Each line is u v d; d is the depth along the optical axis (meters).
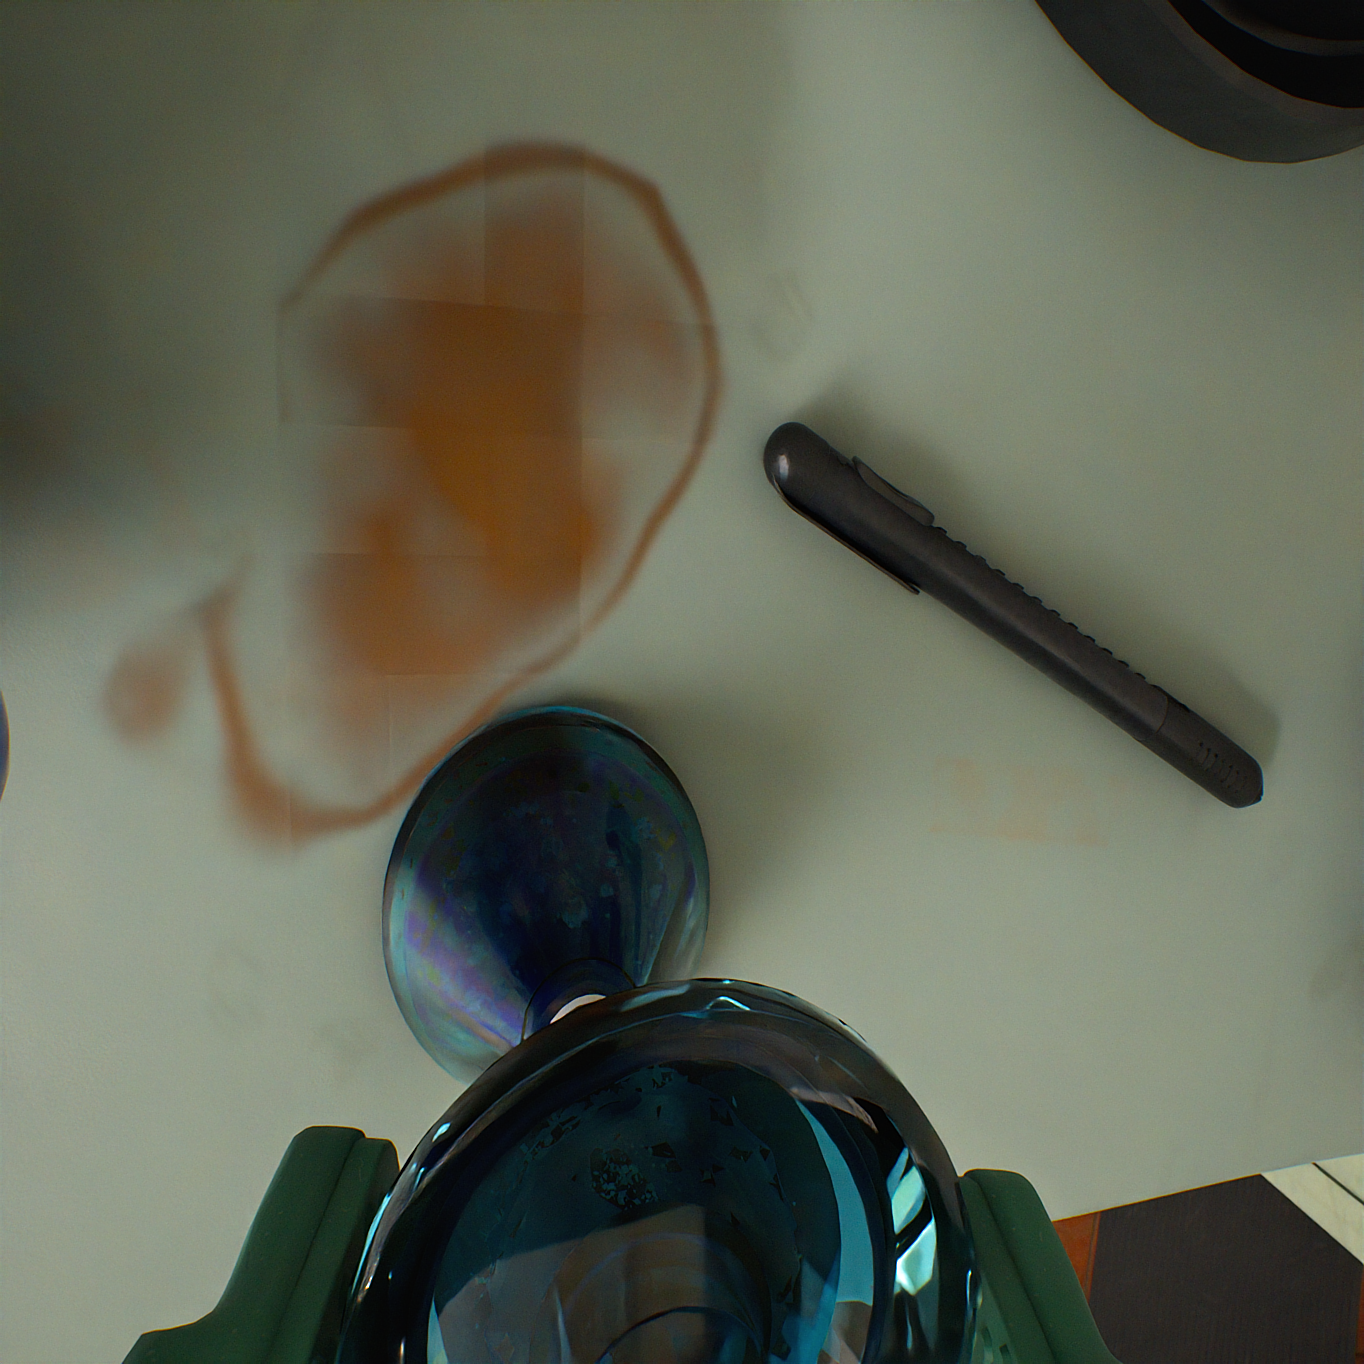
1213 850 0.220
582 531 0.169
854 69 0.169
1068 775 0.206
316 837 0.166
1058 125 0.182
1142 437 0.197
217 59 0.143
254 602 0.157
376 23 0.148
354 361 0.155
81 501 0.148
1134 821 0.213
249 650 0.158
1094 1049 0.220
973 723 0.197
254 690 0.159
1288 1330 1.592
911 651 0.191
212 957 0.164
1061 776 0.205
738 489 0.176
